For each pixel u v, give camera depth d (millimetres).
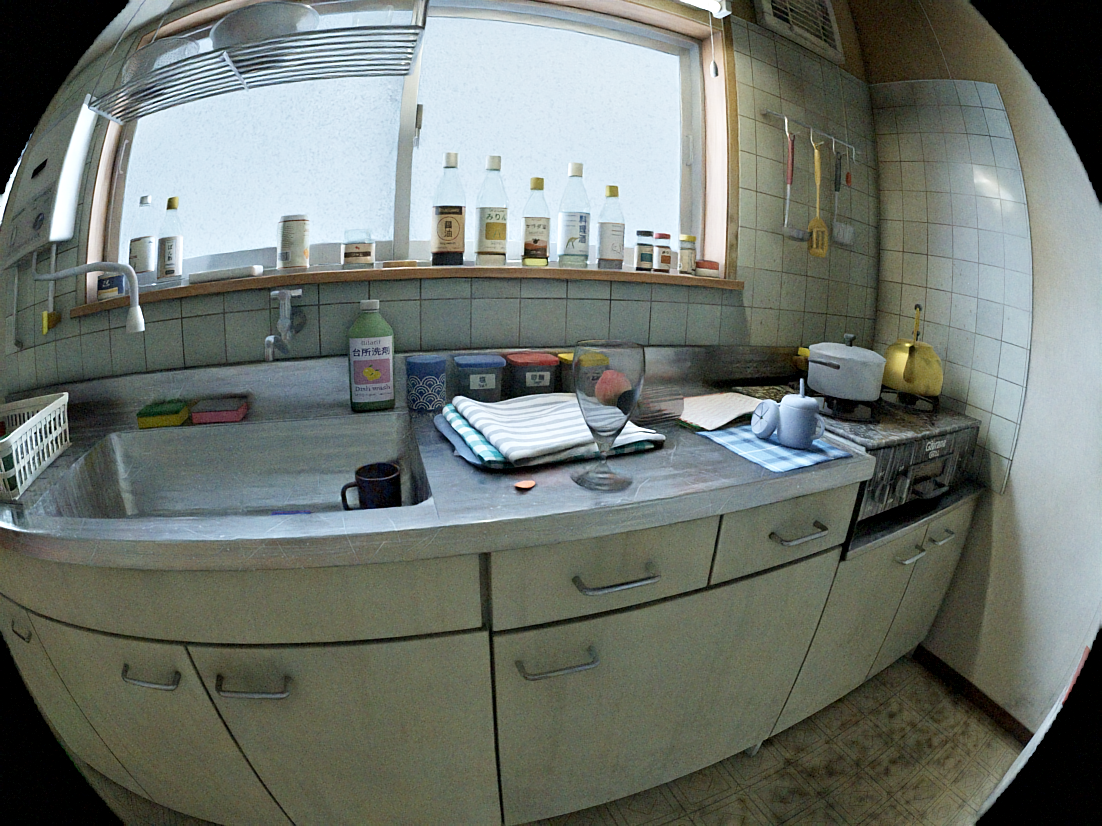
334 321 928
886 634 1011
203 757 506
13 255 460
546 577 594
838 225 1218
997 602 916
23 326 619
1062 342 710
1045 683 566
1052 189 589
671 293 1143
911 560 864
